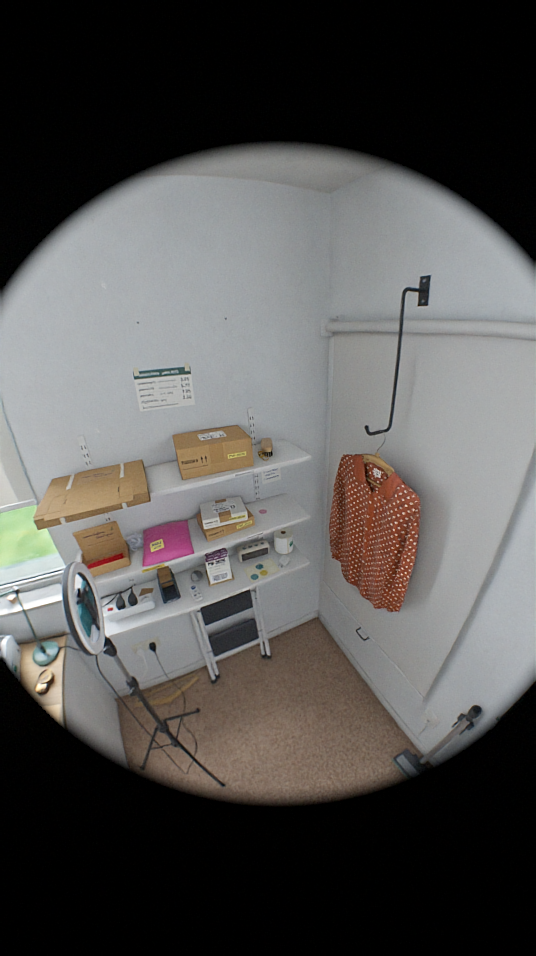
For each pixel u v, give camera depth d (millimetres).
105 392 986
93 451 1043
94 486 916
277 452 1223
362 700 1559
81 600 697
